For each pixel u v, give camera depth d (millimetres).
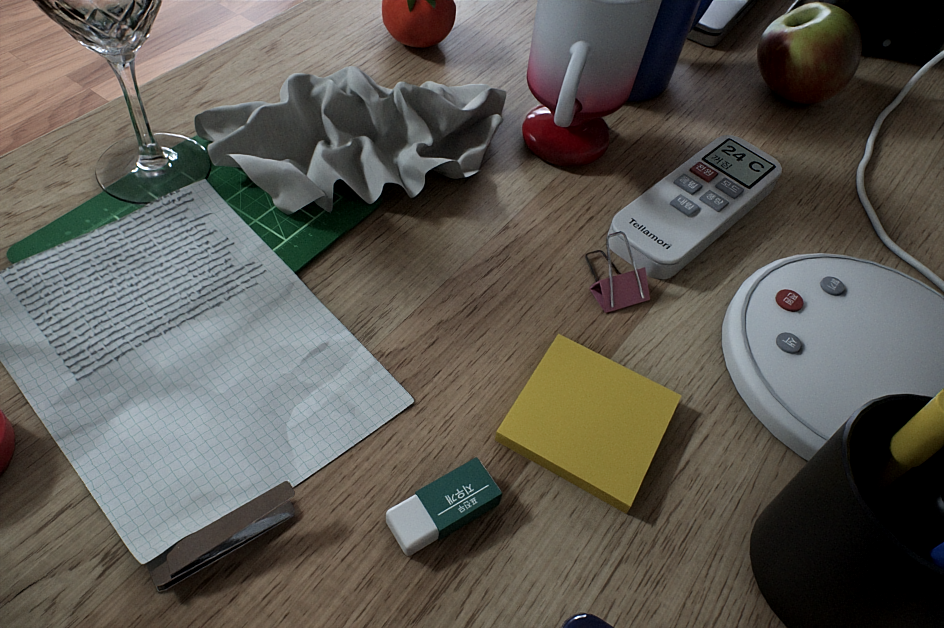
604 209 530
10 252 453
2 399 398
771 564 361
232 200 496
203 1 1903
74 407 398
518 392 430
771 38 597
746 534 392
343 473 390
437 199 520
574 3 453
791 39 583
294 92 521
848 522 305
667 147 578
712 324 476
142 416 399
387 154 539
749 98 627
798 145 595
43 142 514
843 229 541
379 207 510
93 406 400
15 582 346
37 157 505
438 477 394
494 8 672
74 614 340
